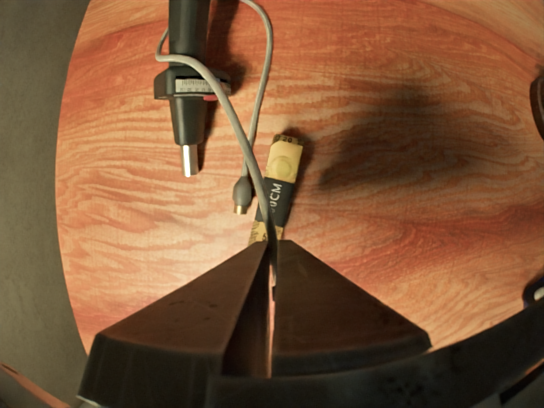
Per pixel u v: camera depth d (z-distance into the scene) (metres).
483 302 0.156
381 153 0.163
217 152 0.176
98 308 0.203
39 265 0.496
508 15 0.124
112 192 0.190
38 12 0.333
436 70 0.151
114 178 0.189
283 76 0.167
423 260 0.163
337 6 0.157
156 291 0.191
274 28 0.165
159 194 0.184
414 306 0.166
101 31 0.183
